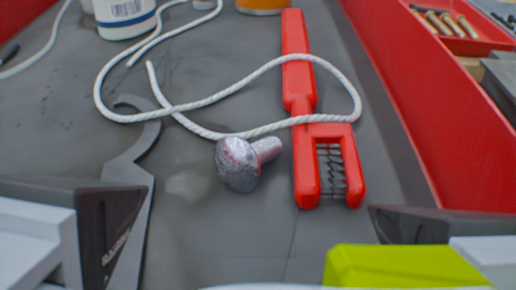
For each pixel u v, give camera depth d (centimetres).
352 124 23.5
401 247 5.5
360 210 17.9
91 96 26.5
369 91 26.6
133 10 33.0
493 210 13.2
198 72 28.8
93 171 20.1
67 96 26.7
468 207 15.4
